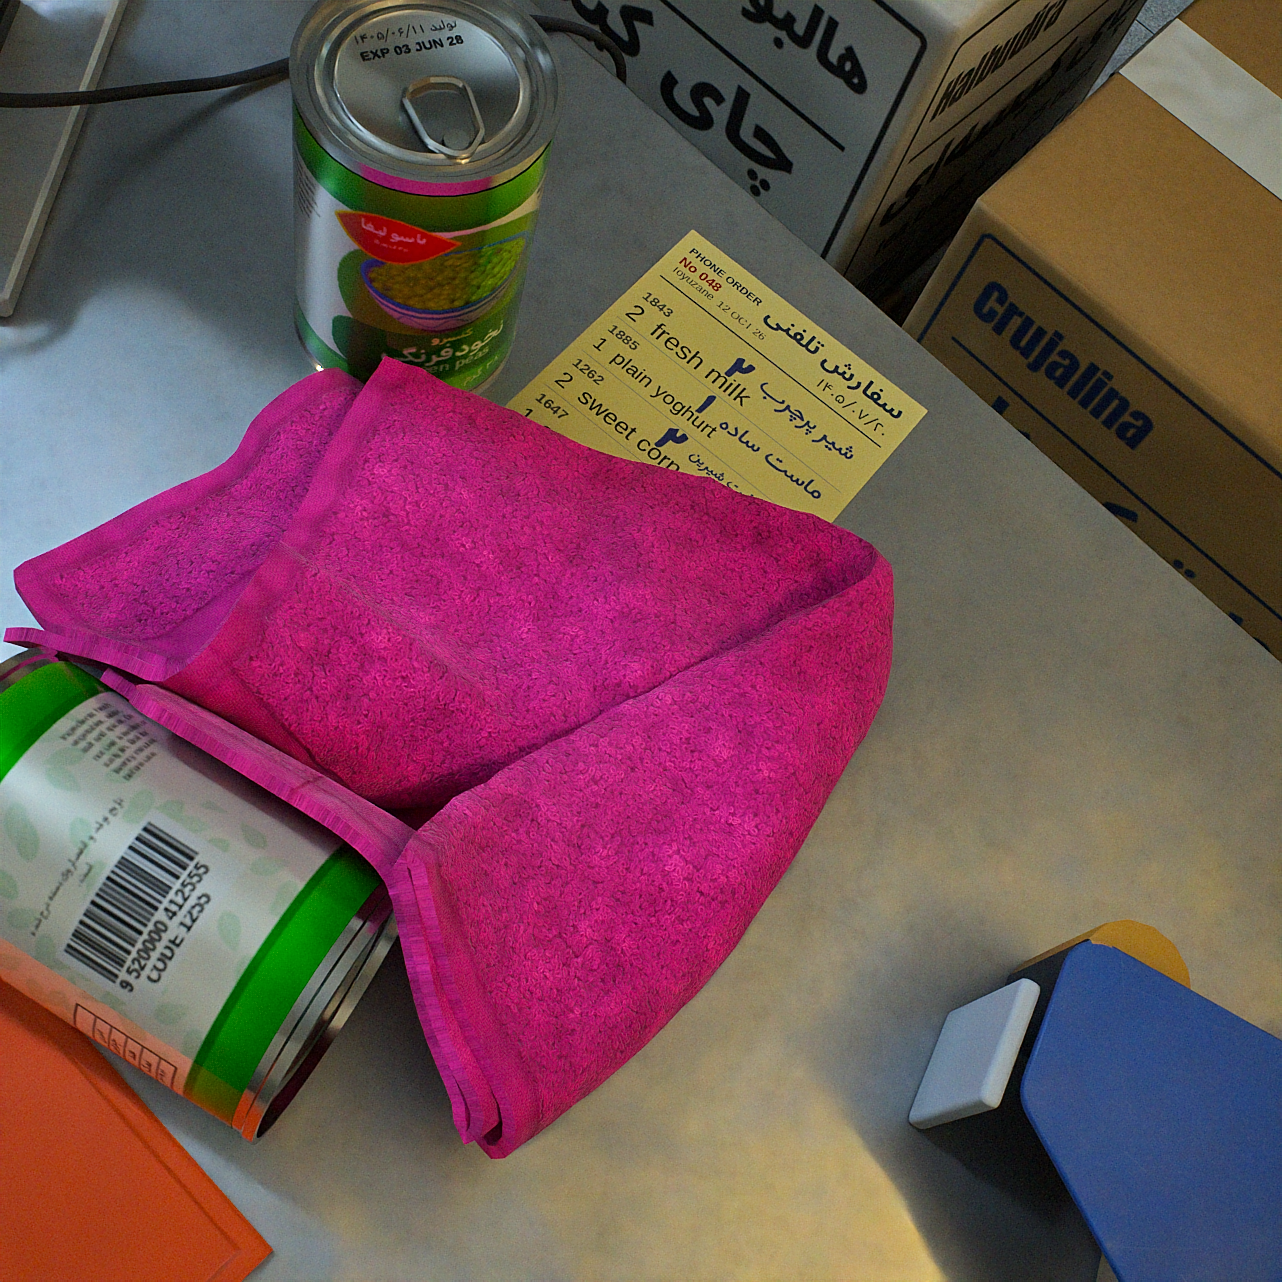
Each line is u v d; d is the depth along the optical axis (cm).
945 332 64.3
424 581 43.1
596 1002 37.8
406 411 45.6
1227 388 56.9
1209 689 50.1
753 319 52.7
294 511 44.7
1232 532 60.3
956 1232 41.4
